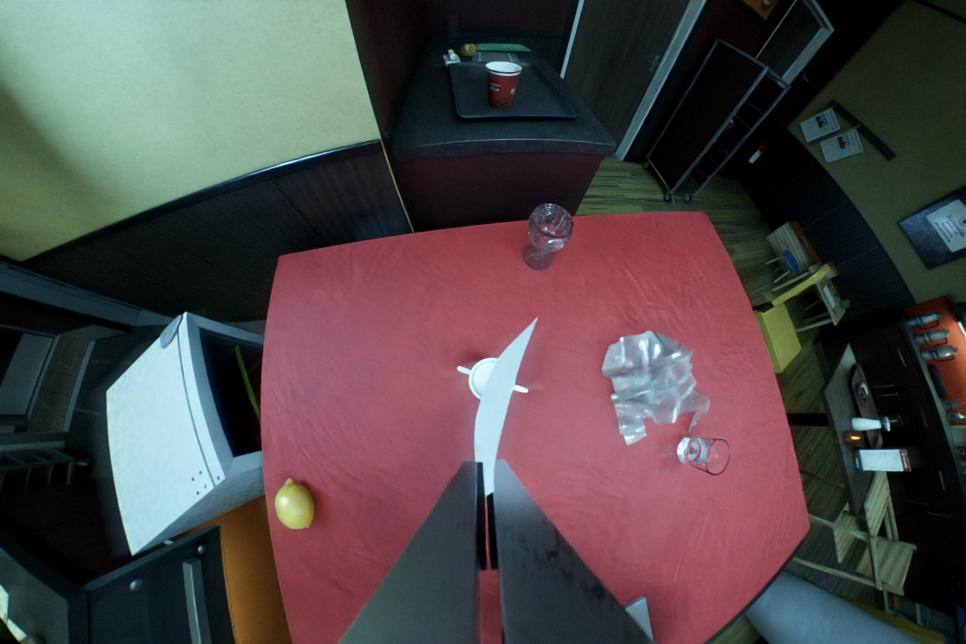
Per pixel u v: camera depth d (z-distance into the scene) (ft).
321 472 0.962
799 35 2.646
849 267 3.996
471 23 3.037
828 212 4.587
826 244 4.796
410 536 0.871
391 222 1.997
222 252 1.556
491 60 2.496
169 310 2.183
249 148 0.920
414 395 1.348
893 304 2.578
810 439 3.137
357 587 0.604
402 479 1.063
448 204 2.133
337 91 0.897
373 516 0.895
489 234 1.975
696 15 2.781
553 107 1.917
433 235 1.912
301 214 1.581
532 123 1.748
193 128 0.629
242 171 1.019
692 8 2.758
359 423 1.189
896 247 2.500
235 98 0.652
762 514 0.910
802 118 4.709
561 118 1.775
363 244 1.799
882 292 2.920
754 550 0.749
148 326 2.487
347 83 0.882
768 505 0.943
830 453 2.834
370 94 1.009
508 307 1.712
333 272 1.649
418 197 1.961
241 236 1.492
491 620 0.608
